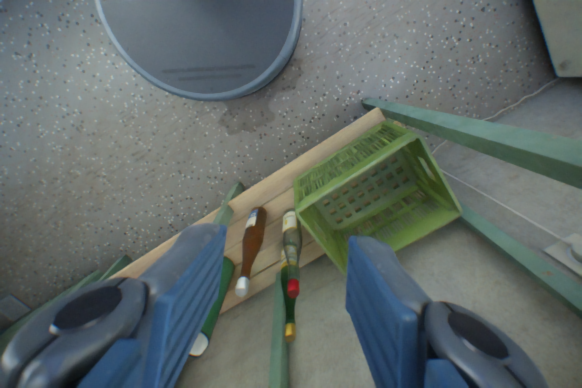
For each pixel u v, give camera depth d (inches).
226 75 18.10
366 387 15.79
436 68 29.20
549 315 13.79
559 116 25.91
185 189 31.54
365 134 23.36
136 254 33.76
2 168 29.38
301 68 28.27
